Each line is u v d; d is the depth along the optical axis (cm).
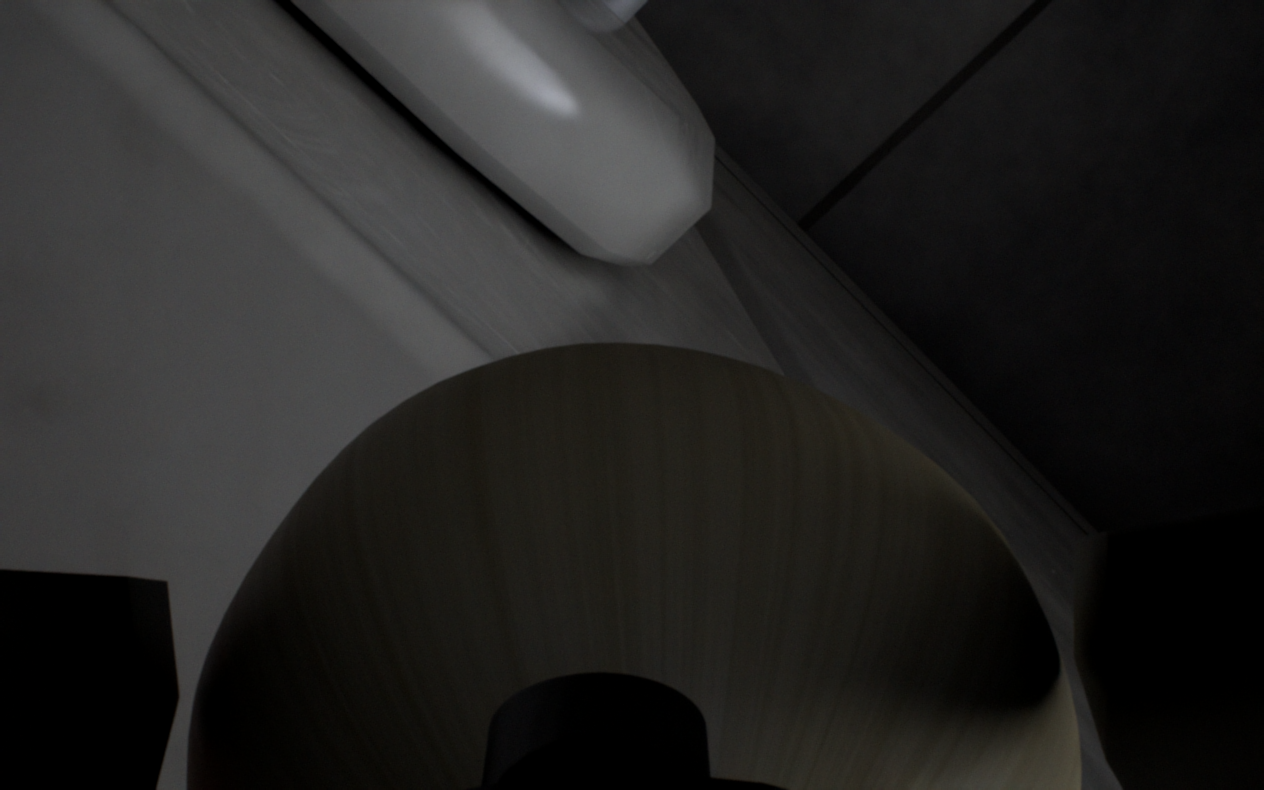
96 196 39.4
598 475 19.2
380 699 18.8
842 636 18.8
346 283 40.7
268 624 19.9
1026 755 19.8
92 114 38.9
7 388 40.3
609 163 57.0
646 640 18.5
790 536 19.0
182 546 41.8
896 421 95.6
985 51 138.0
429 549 19.2
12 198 39.2
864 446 20.2
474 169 57.9
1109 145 141.3
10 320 39.9
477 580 18.9
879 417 91.3
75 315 40.1
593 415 19.7
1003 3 137.2
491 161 55.5
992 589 20.0
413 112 54.6
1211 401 148.2
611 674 11.4
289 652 19.6
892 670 18.9
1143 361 146.5
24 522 41.2
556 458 19.4
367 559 19.5
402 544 19.3
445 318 41.7
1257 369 148.0
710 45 135.4
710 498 19.1
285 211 40.1
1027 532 105.8
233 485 41.6
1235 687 16.8
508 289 49.6
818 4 135.5
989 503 101.4
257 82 44.9
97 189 39.4
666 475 19.2
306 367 41.0
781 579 18.8
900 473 20.1
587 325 54.0
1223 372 147.7
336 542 19.8
